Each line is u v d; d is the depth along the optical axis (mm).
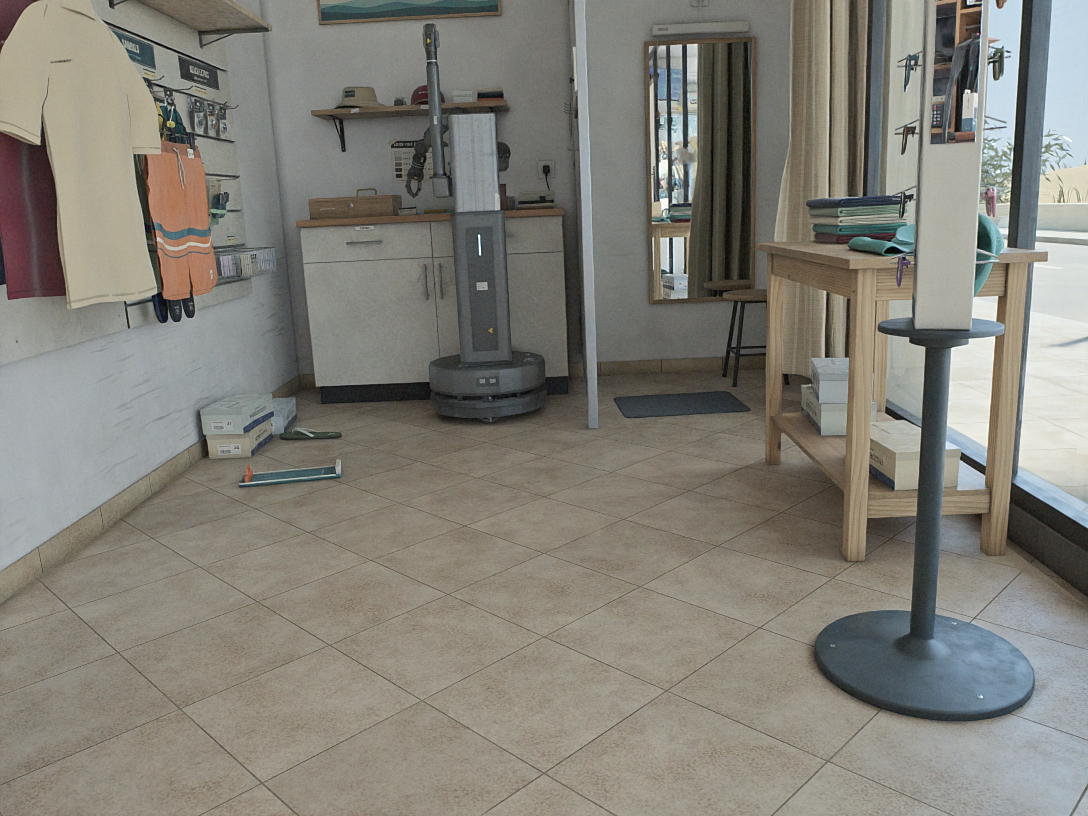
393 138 4472
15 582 2220
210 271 2645
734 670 1707
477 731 1544
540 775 1416
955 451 2157
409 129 4461
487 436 3565
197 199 2582
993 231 1941
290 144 4484
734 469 2981
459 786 1397
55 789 1428
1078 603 1908
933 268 1461
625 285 4624
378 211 4129
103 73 1939
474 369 3711
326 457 3360
